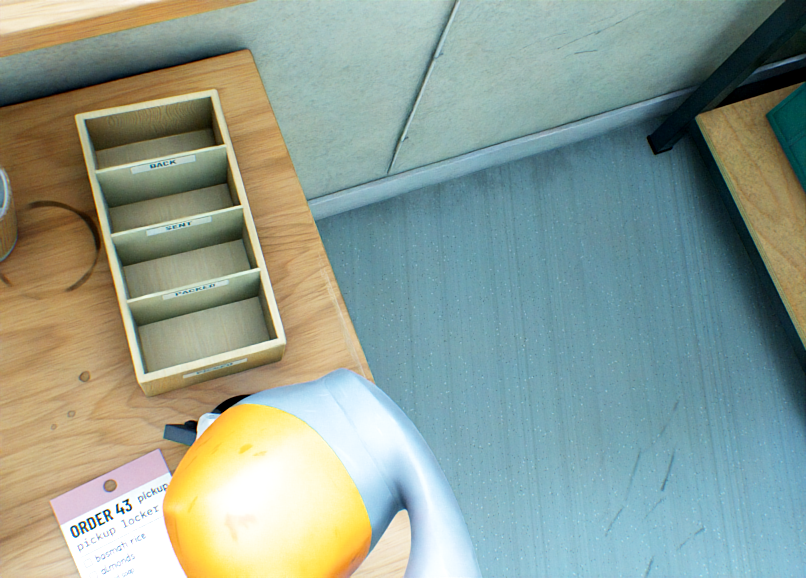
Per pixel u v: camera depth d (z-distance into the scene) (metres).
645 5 1.441
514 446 1.744
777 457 1.856
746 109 1.849
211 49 1.065
